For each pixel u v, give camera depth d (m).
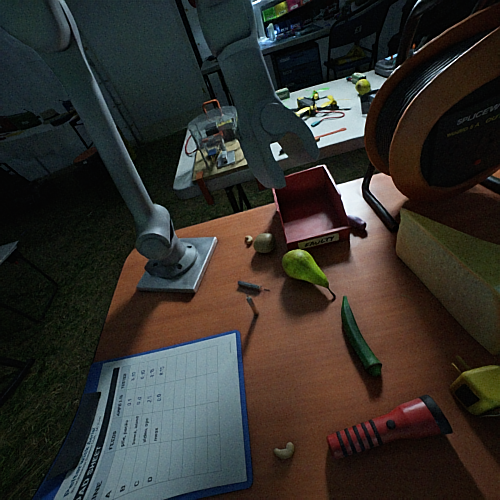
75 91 0.368
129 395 0.456
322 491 0.309
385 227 0.555
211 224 0.731
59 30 0.320
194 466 0.357
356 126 0.873
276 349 0.446
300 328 0.459
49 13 0.312
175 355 0.486
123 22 2.703
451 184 0.482
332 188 0.590
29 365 1.533
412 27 0.413
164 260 0.593
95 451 0.408
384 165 0.565
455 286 0.367
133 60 2.912
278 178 0.417
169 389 0.445
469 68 0.358
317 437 0.346
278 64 2.476
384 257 0.507
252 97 0.377
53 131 2.691
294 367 0.419
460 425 0.317
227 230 0.694
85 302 1.793
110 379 0.488
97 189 3.016
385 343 0.404
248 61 0.359
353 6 2.426
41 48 0.323
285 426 0.366
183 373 0.458
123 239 2.181
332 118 0.959
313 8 2.662
